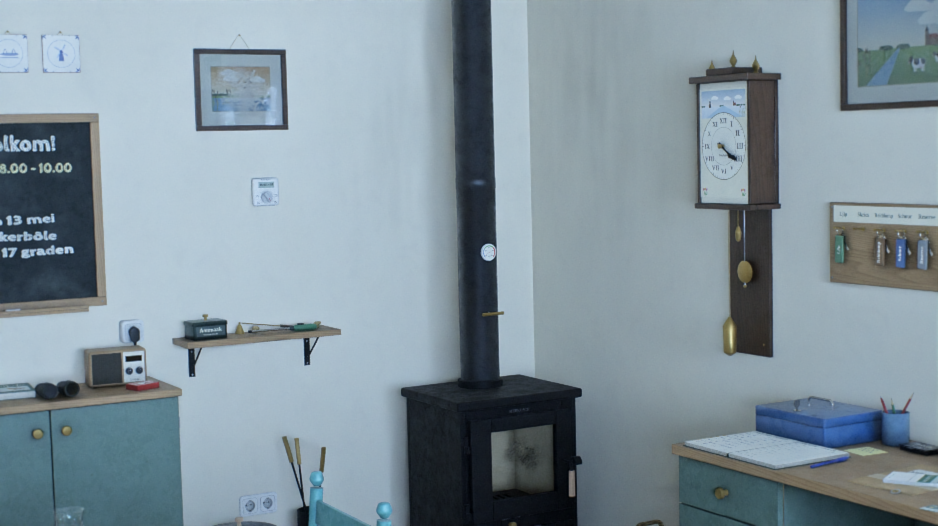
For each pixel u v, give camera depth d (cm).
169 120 531.6
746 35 488.5
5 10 500.6
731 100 478.6
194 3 533.8
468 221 554.2
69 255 515.0
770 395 488.9
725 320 506.7
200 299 541.2
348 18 564.6
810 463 406.3
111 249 523.6
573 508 556.7
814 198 465.2
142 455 497.3
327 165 563.7
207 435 545.4
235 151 544.8
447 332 594.1
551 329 602.9
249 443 554.0
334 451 571.8
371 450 579.9
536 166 605.3
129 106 524.0
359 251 572.5
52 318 514.4
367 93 570.4
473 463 529.7
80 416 486.0
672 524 539.7
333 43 562.1
